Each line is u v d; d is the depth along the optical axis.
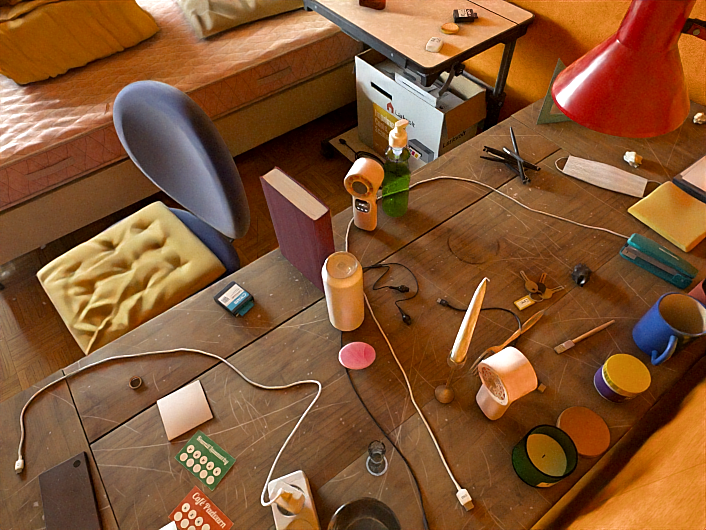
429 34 1.367
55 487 0.694
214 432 0.741
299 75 1.937
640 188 1.010
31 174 1.555
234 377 0.795
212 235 1.347
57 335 1.693
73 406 0.777
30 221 1.661
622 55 0.592
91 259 1.244
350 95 2.174
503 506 0.661
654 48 0.572
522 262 0.913
